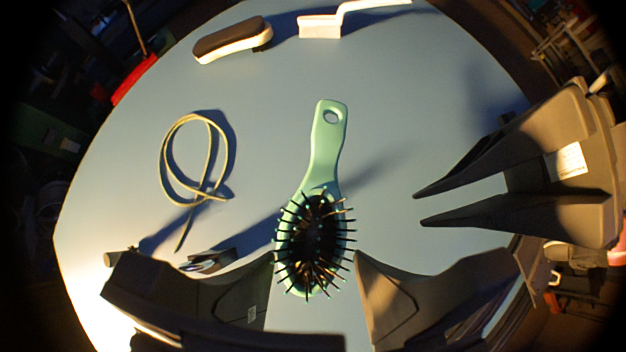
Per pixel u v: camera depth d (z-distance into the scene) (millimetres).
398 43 325
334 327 233
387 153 280
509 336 180
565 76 1583
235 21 335
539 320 817
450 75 315
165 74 308
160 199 260
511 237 257
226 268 246
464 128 293
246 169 272
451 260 252
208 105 291
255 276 97
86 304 194
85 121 461
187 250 248
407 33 334
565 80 1542
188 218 252
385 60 314
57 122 272
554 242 171
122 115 291
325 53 313
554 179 56
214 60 311
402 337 61
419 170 277
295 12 339
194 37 328
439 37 339
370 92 299
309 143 281
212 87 298
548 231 50
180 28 1323
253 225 258
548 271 196
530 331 803
